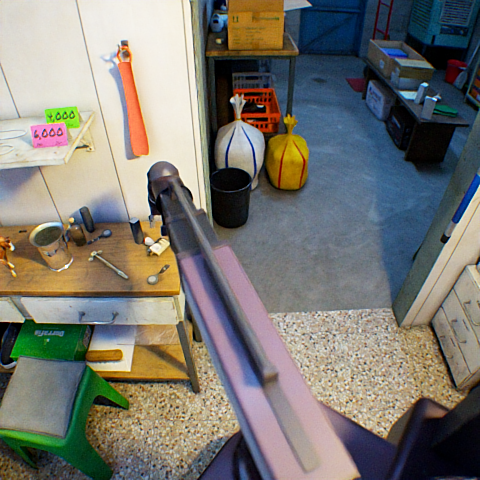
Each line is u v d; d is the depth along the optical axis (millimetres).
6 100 903
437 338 1708
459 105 3744
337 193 2552
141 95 922
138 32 807
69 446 1046
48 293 1015
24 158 780
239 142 2287
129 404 1508
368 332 1752
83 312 1072
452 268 1454
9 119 942
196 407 1503
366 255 2123
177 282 1030
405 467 486
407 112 3003
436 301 1624
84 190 1134
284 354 476
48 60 838
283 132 2774
